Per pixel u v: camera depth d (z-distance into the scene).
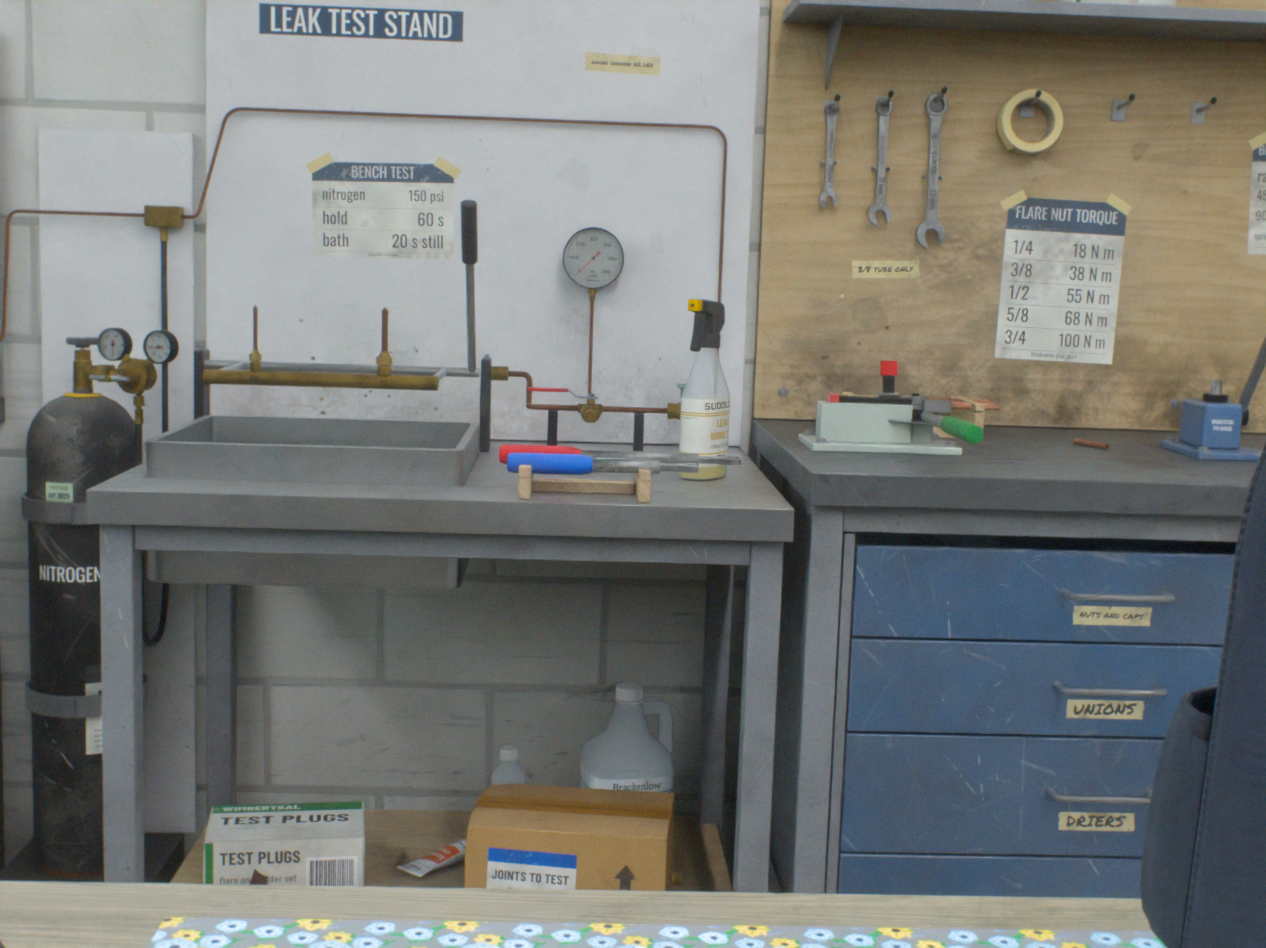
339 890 0.909
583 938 0.851
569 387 2.706
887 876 2.176
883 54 2.659
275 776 2.809
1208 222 2.721
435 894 0.908
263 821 2.440
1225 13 2.479
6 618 2.750
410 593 2.774
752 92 2.651
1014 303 2.726
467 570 2.773
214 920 0.858
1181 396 2.761
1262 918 0.570
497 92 2.633
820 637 2.123
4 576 2.741
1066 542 2.695
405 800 2.826
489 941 0.843
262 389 2.684
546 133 2.646
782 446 2.356
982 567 2.121
